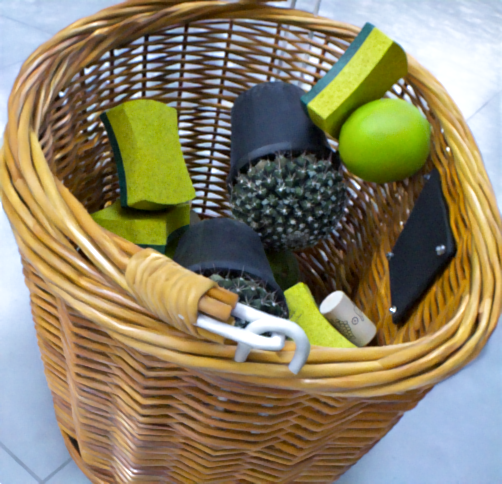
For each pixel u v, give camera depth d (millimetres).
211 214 659
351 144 428
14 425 508
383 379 238
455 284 353
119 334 253
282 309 410
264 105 487
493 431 529
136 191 466
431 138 441
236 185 495
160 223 473
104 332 306
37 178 281
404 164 417
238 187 487
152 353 247
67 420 446
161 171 476
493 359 585
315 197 456
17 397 526
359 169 436
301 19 489
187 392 299
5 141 335
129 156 466
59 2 1114
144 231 478
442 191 397
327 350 241
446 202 400
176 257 464
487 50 1163
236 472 364
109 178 557
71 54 412
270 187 461
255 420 294
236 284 403
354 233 566
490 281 282
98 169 515
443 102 415
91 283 260
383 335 475
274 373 237
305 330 474
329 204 463
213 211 650
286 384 239
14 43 976
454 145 382
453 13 1307
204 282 224
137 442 354
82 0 1126
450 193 407
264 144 471
